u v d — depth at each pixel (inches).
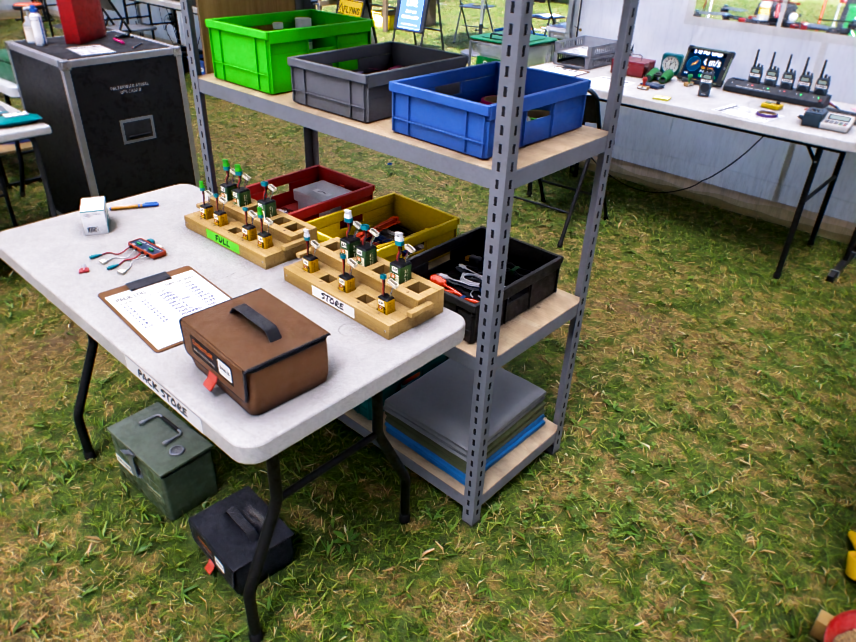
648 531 76.95
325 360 49.96
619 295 124.17
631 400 97.56
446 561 72.66
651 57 161.68
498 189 55.76
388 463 85.16
